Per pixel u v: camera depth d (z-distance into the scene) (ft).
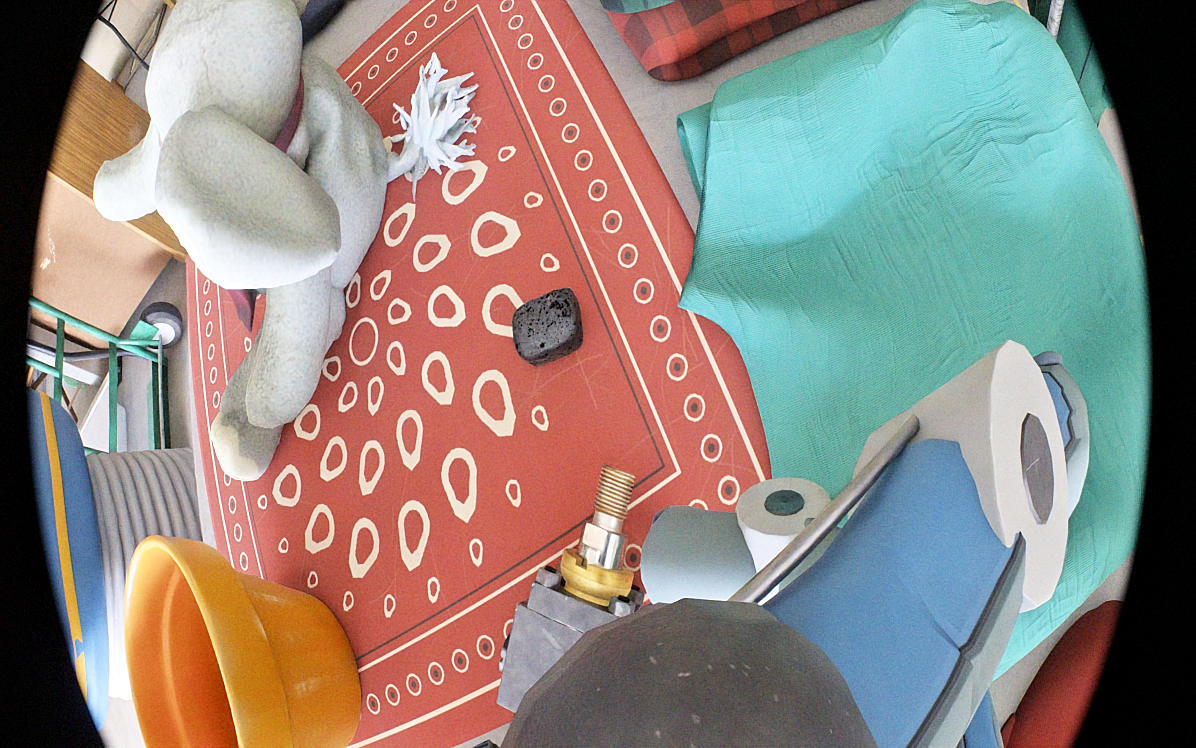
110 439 3.448
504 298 0.972
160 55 0.486
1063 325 0.642
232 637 0.565
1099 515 0.477
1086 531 0.483
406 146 1.008
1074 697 0.461
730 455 0.837
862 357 0.751
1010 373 0.164
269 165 0.589
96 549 1.345
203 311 1.211
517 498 0.907
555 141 1.002
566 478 0.893
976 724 0.174
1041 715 0.525
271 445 0.998
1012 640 0.511
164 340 4.464
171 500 2.026
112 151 3.539
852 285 0.777
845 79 0.709
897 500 0.168
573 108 1.005
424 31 1.148
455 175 1.044
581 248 0.952
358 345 1.036
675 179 0.934
